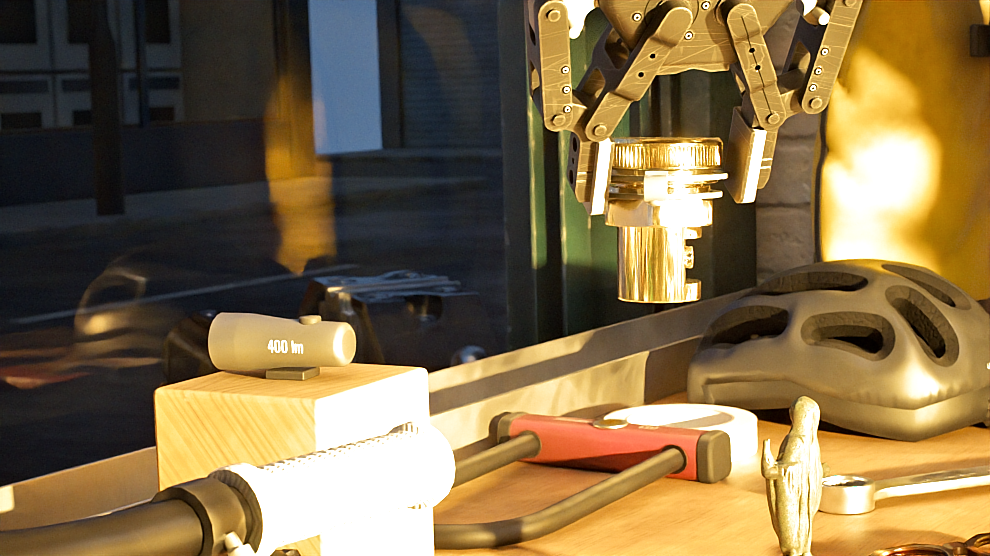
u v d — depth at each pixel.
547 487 1.216
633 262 0.764
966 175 1.543
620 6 0.693
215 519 0.578
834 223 1.563
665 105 1.891
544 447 1.278
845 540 1.056
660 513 1.135
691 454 1.212
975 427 1.372
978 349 1.340
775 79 0.724
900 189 1.530
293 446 0.912
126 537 0.555
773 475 0.858
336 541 0.918
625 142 0.751
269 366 0.972
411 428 0.673
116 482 1.143
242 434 0.927
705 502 1.160
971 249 1.556
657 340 1.746
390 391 0.960
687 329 1.798
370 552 0.947
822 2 0.722
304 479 0.616
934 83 1.514
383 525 0.958
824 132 1.567
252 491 0.594
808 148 1.933
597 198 0.745
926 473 1.223
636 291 0.764
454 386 1.457
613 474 1.250
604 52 0.725
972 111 1.548
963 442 1.319
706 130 1.885
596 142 0.733
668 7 0.692
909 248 1.544
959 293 1.386
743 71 0.717
